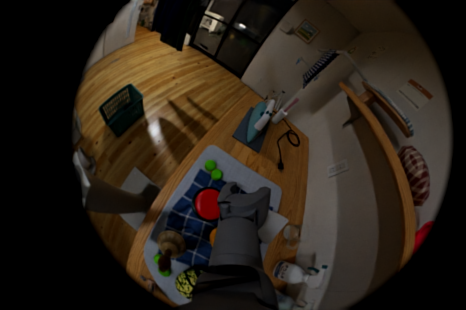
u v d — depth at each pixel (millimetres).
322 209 444
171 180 291
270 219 351
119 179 538
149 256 111
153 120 1003
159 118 1059
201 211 238
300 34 1467
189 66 1722
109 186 210
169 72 1404
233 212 164
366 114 302
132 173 652
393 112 255
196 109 1420
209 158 371
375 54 603
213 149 395
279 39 1631
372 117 273
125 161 647
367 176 353
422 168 96
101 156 443
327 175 549
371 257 137
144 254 104
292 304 114
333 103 887
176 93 1336
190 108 1372
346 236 272
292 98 2249
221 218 165
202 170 337
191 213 255
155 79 1201
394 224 150
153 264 101
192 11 527
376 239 172
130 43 992
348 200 368
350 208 338
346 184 422
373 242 173
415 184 103
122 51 835
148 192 687
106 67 564
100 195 116
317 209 466
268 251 325
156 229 174
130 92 780
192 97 1468
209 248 224
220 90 1868
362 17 640
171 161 962
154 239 154
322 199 481
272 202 418
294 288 218
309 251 336
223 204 164
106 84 595
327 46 1463
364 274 102
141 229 157
